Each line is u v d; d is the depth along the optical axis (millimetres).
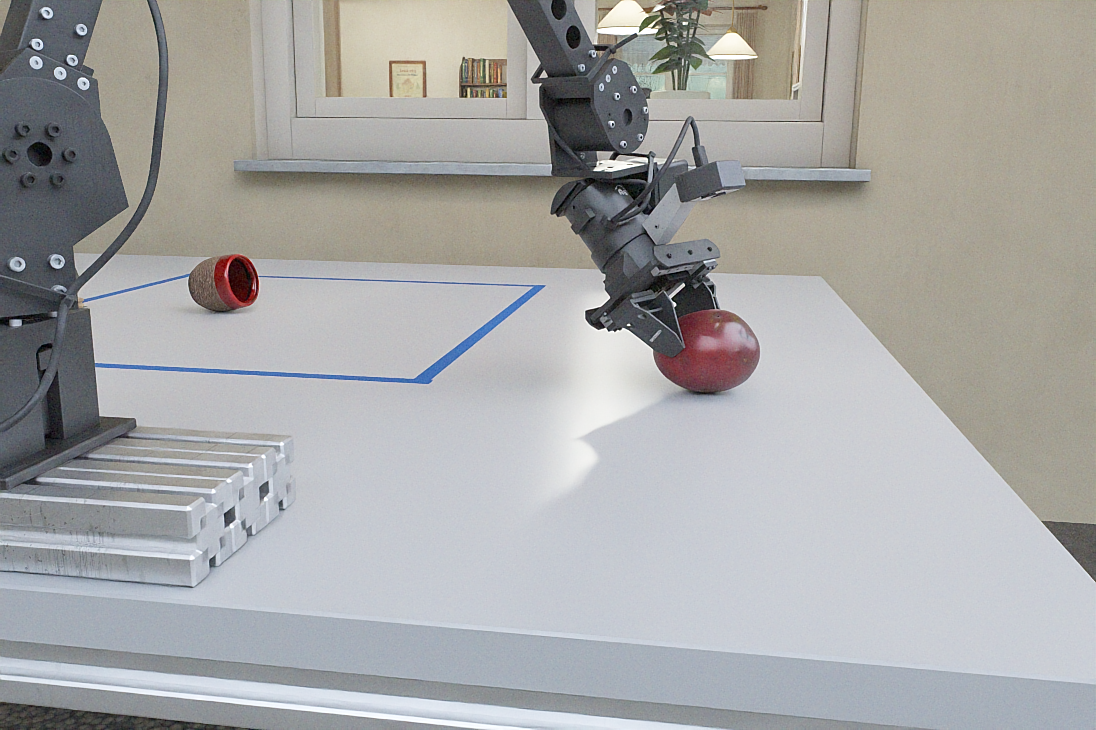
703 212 1772
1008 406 1768
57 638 466
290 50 1900
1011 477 1794
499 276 1587
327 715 464
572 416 768
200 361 944
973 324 1746
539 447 688
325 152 1920
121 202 527
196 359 953
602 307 833
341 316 1201
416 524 546
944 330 1756
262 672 464
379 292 1399
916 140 1695
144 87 1872
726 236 1775
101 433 546
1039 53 1638
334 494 591
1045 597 466
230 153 1875
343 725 464
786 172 1699
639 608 449
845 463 661
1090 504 1784
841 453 683
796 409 797
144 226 1932
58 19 512
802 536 536
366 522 548
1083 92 1642
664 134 1821
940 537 537
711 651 416
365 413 769
